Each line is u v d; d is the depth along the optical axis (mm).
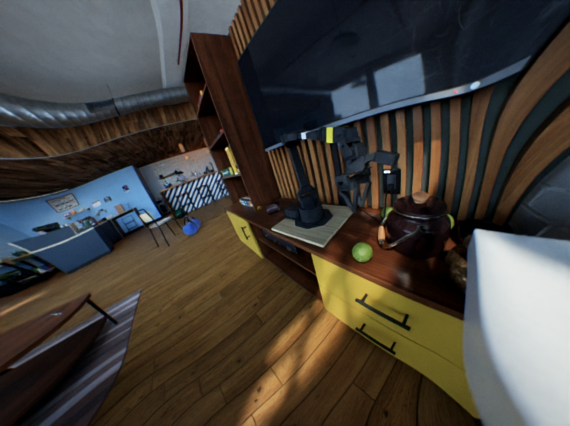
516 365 57
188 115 3319
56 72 1412
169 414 469
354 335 652
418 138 437
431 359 313
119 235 4576
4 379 701
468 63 229
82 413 550
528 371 56
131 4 1113
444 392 352
